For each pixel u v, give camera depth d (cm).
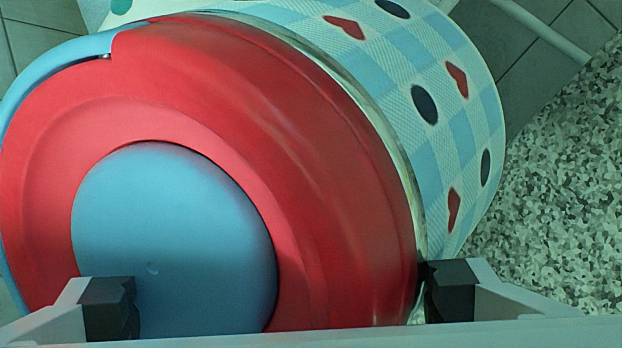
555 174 32.2
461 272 16.6
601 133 30.8
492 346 11.8
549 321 12.6
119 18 39.0
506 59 138.4
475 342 11.9
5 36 82.3
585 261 30.7
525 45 135.6
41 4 90.8
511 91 136.8
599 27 125.0
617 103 30.4
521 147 33.6
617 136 30.2
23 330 14.4
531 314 14.3
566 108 32.1
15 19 85.6
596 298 30.2
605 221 30.2
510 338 12.0
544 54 132.4
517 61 136.5
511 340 12.0
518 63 136.3
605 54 31.0
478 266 16.9
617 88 30.5
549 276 31.9
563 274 31.4
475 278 16.3
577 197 31.3
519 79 135.8
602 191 30.5
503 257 33.7
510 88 137.0
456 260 17.3
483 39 142.8
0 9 85.3
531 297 15.2
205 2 39.5
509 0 114.6
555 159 32.2
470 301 16.2
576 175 31.4
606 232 30.2
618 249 29.7
